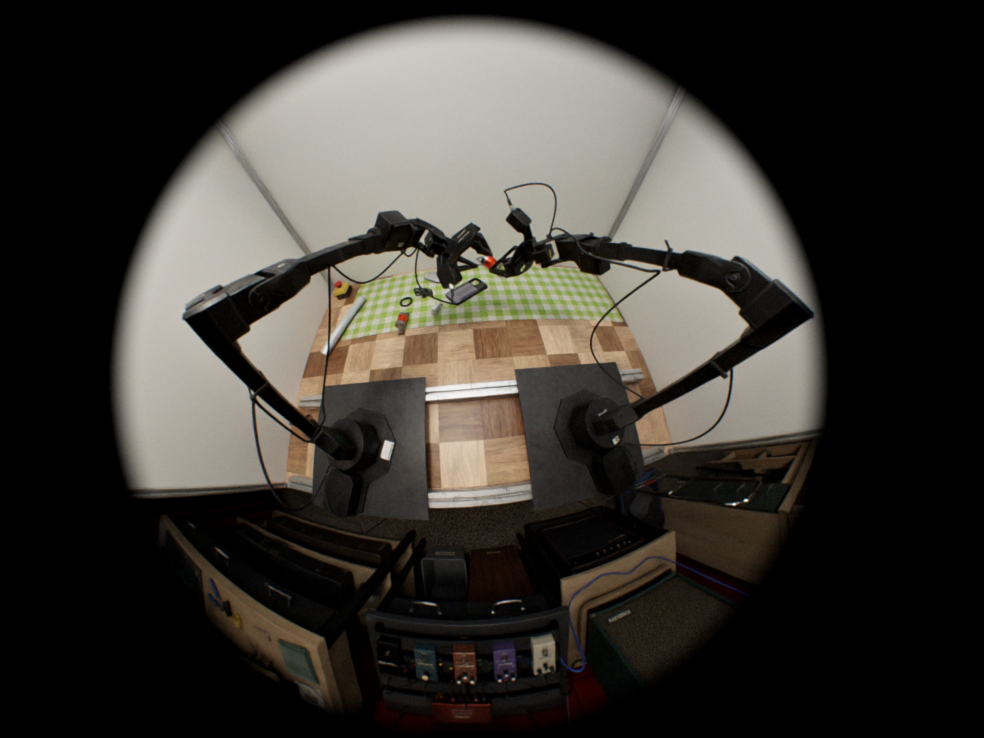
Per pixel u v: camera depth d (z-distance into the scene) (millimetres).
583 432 352
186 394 152
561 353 552
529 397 452
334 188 343
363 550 686
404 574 540
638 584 301
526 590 474
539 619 273
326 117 154
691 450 316
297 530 694
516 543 886
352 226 489
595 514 862
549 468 381
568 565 491
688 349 342
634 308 545
